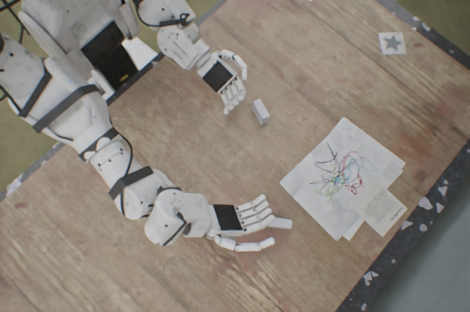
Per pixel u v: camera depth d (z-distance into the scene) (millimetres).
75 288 873
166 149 974
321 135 1004
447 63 1082
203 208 733
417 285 897
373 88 1050
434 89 1058
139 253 901
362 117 1024
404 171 988
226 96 963
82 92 700
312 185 965
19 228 904
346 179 973
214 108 1012
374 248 929
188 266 898
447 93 1056
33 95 672
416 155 1001
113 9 854
